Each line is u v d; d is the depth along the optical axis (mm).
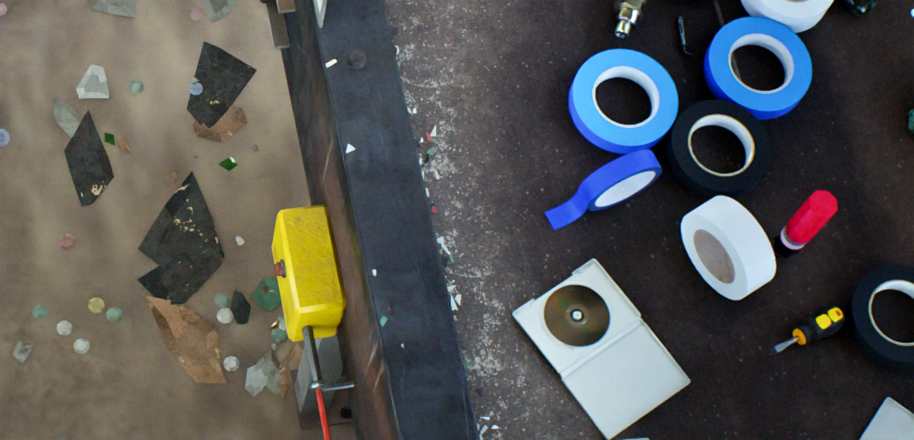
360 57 2215
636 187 2167
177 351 2994
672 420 2077
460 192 2190
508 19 2279
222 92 3172
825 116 2221
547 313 2125
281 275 2328
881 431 2066
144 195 3103
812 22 2251
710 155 2203
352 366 2311
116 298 3033
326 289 2288
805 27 2257
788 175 2192
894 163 2195
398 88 2206
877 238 2158
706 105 2202
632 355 2107
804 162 2198
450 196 2188
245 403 2961
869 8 2252
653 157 2116
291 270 2301
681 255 2154
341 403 2952
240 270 3049
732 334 2115
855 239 2158
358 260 2157
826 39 2262
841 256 2150
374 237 2132
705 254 2126
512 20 2278
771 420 2075
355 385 2307
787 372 2096
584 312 2123
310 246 2311
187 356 2989
